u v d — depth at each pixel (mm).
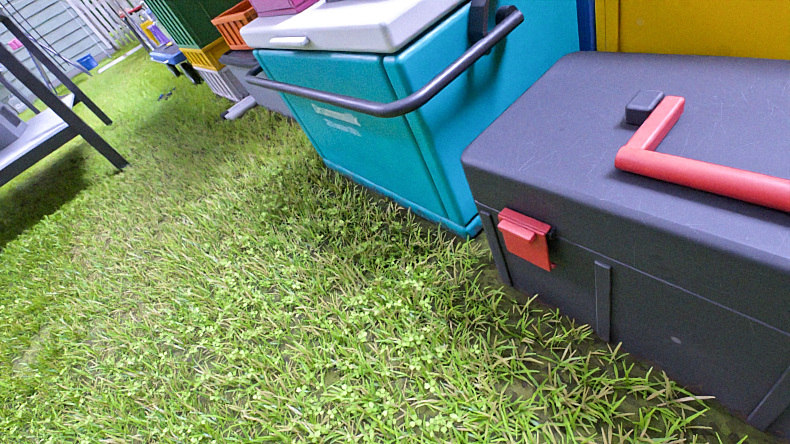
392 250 537
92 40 6914
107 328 680
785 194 174
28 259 1120
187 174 1086
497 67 409
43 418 565
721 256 187
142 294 705
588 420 314
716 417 282
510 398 350
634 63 315
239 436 405
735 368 237
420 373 397
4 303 932
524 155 287
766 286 179
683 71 284
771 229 179
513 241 317
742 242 181
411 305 451
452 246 497
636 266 241
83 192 1346
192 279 669
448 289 462
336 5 412
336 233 595
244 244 704
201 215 865
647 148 228
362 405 401
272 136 1017
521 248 315
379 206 630
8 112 1585
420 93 324
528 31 421
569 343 363
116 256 853
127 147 1550
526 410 330
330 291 537
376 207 603
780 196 175
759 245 177
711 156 222
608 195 231
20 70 1103
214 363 502
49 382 644
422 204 519
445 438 347
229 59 1059
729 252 183
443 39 349
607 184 238
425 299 427
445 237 524
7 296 970
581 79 328
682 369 283
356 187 696
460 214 459
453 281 464
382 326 435
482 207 343
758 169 204
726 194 194
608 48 373
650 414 283
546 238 299
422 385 377
